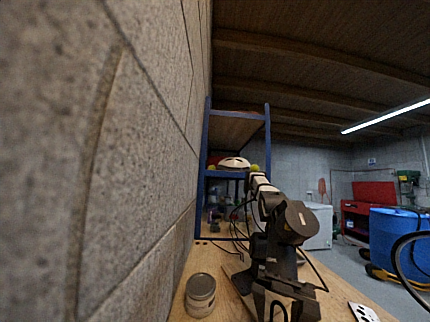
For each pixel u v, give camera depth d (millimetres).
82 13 51
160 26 129
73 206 61
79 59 54
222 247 527
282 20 727
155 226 162
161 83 152
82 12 51
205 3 408
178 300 262
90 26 56
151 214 150
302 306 125
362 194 2439
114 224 87
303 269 385
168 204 214
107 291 83
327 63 868
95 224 71
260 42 809
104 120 75
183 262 366
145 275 136
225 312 241
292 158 2659
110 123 79
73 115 55
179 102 236
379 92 1197
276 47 813
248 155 2598
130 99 96
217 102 1672
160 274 182
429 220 1111
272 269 179
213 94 1561
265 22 750
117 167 89
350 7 609
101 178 75
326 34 769
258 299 155
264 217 259
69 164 56
